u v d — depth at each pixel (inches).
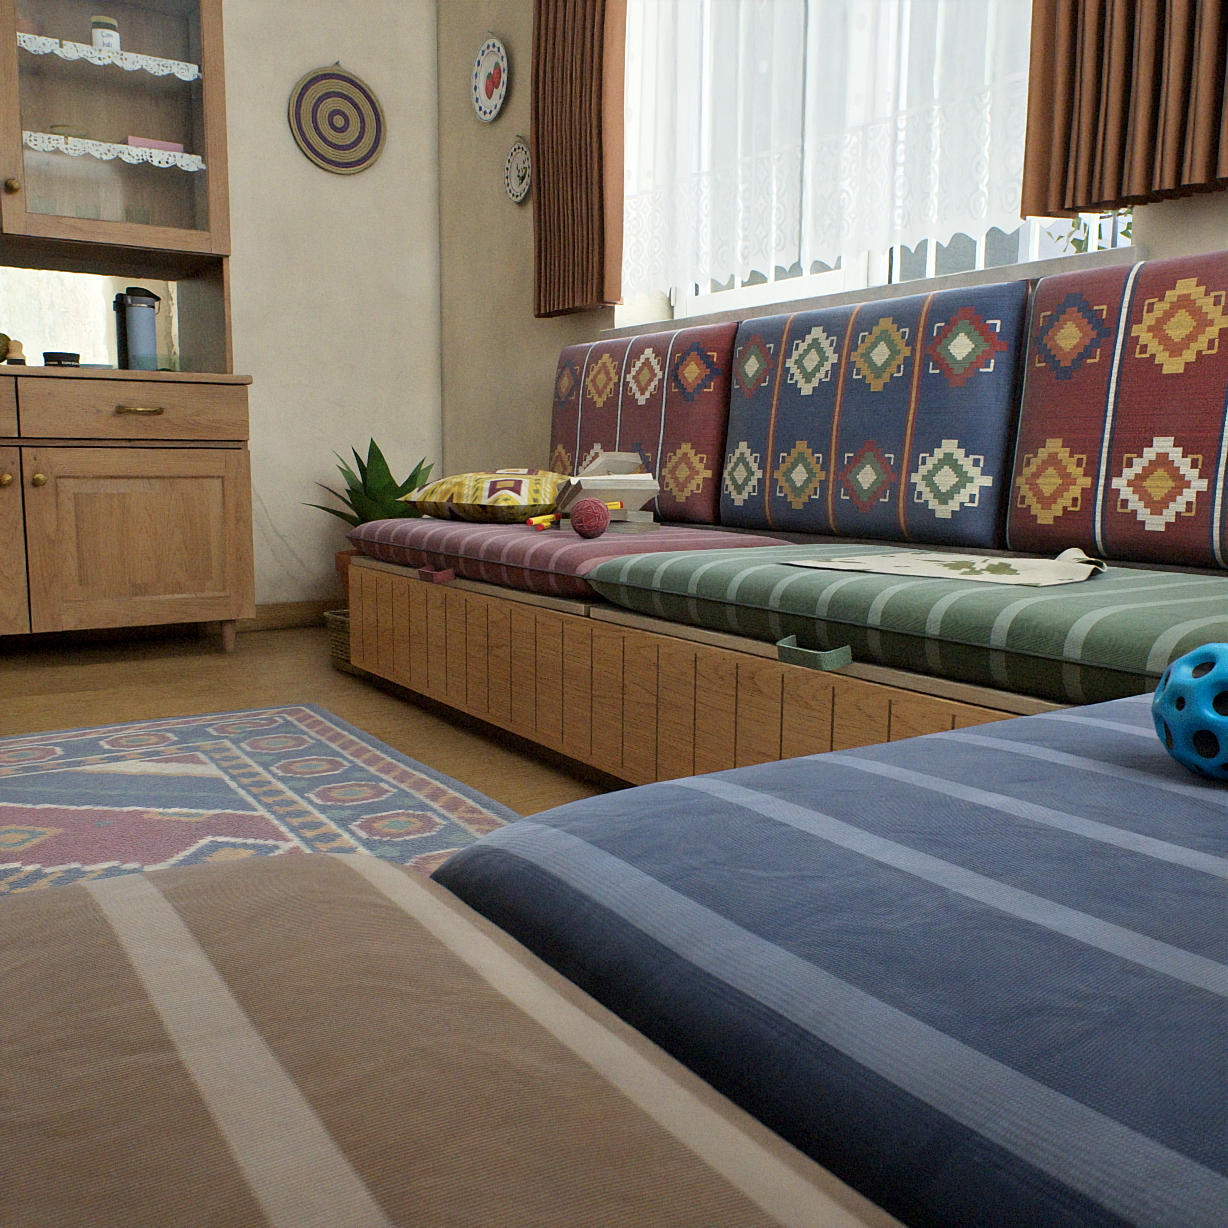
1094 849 17.67
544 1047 12.03
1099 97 70.07
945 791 20.78
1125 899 15.67
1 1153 9.78
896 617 53.30
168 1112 10.45
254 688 111.91
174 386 123.21
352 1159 9.81
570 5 117.23
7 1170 9.55
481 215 145.16
